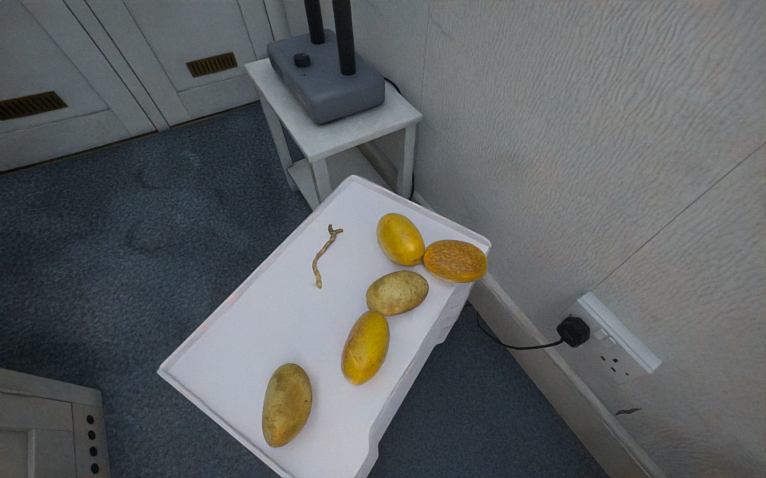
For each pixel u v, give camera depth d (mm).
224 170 1251
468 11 539
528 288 738
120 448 760
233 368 488
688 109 352
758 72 300
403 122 735
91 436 732
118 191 1177
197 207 1149
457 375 872
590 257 551
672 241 425
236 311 535
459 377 870
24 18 975
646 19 349
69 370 848
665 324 486
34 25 993
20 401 626
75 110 1173
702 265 408
